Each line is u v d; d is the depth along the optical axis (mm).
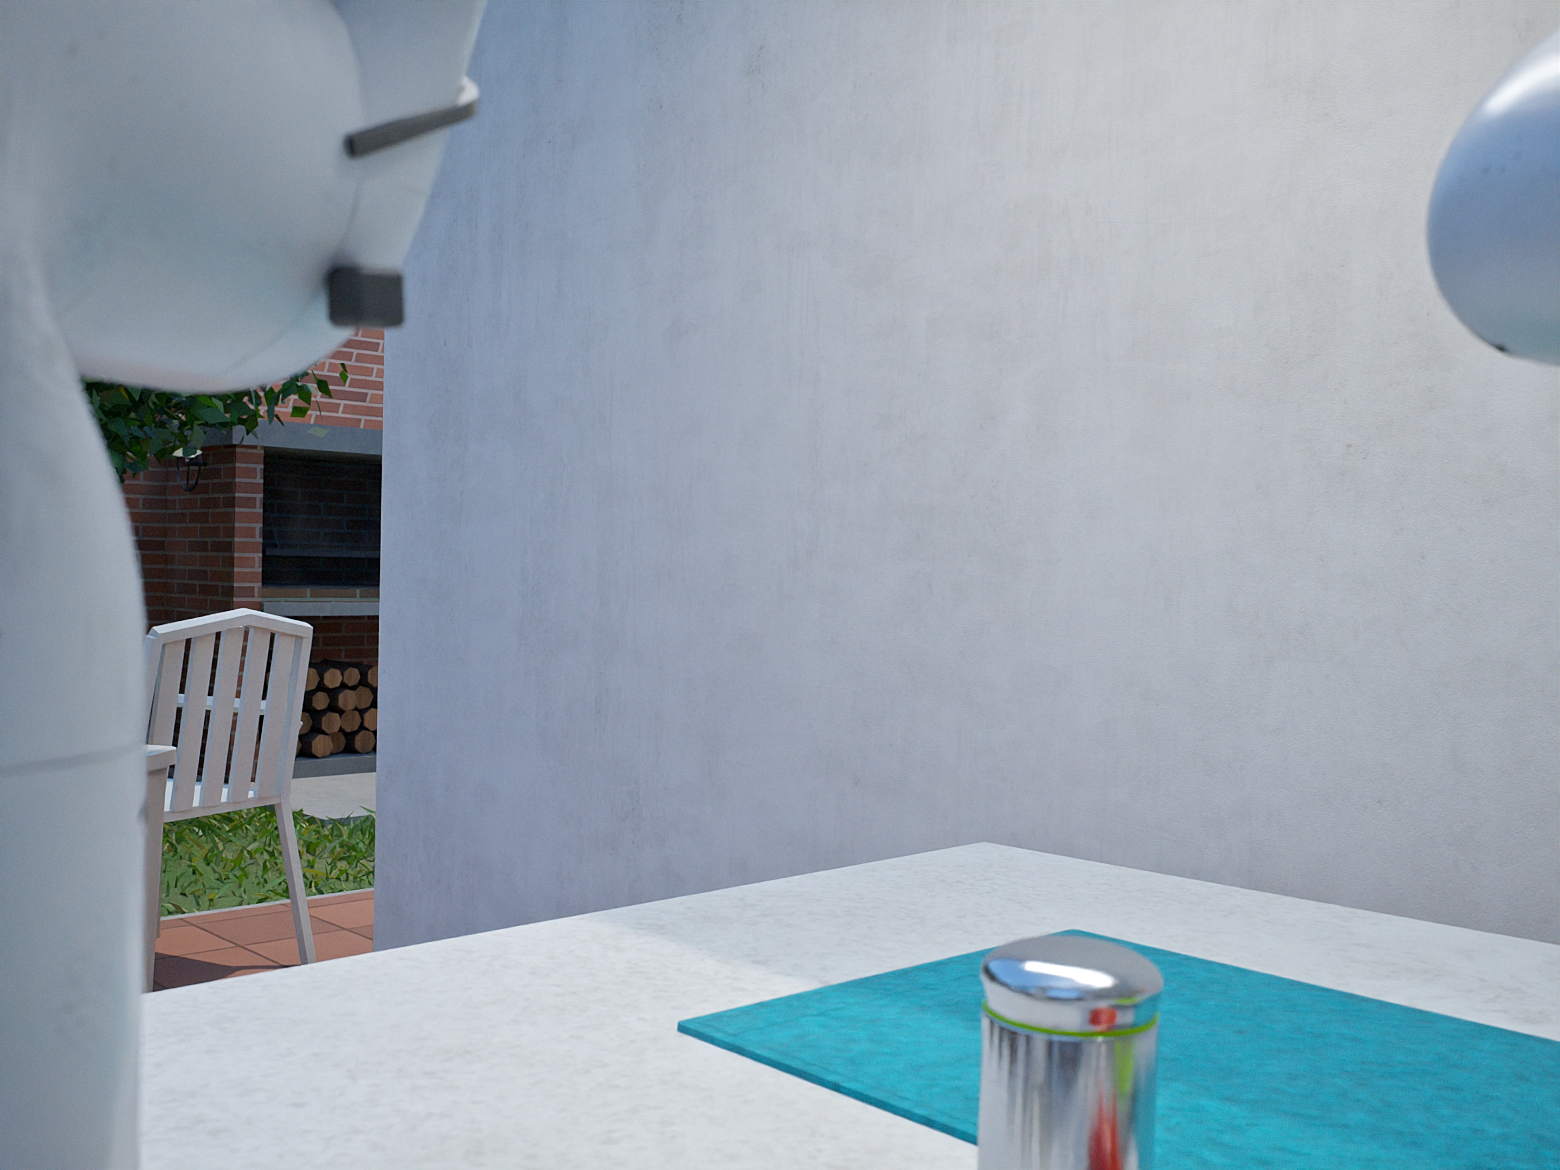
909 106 1568
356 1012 778
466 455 2178
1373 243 1211
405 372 2303
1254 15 1287
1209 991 841
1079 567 1414
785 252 1701
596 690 1952
